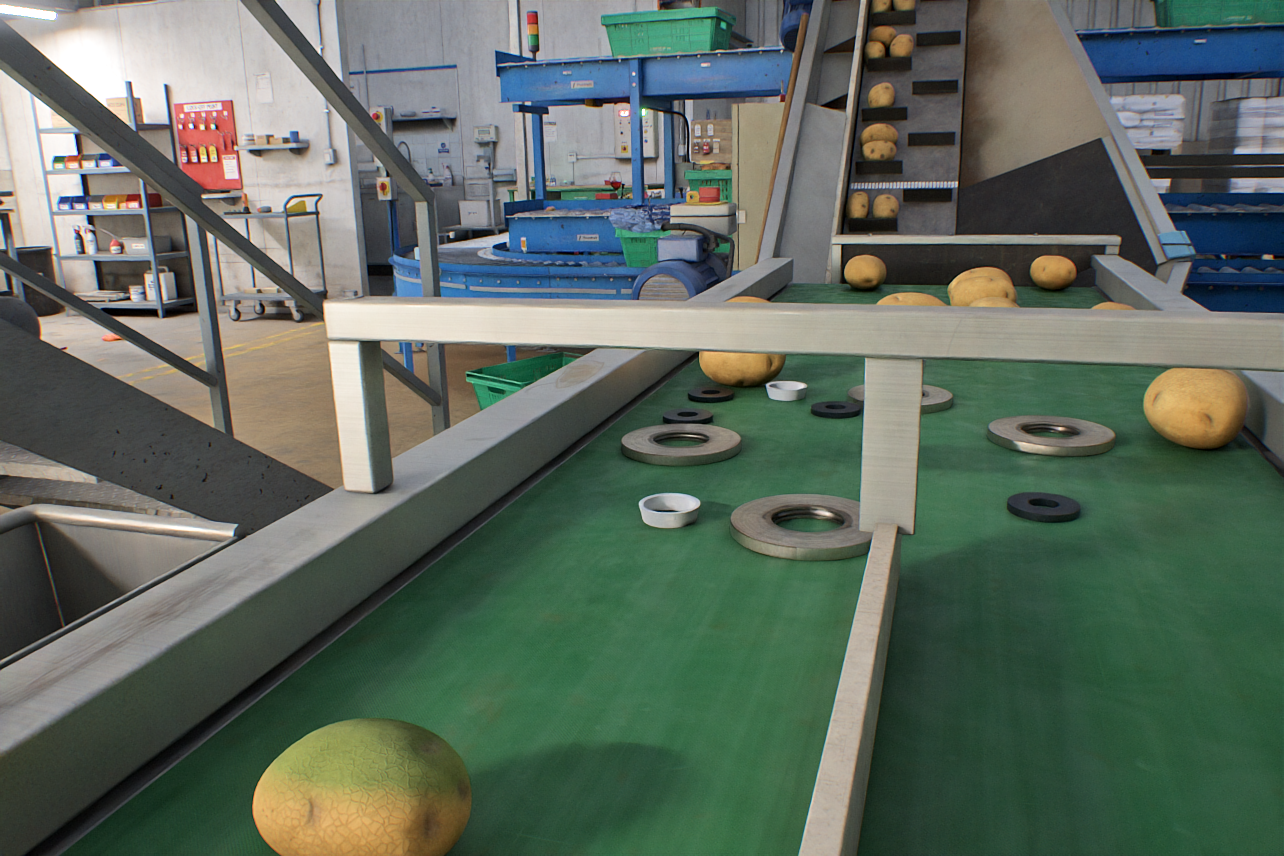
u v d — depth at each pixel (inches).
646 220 164.28
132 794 16.61
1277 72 173.61
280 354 239.42
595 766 16.74
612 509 29.21
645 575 24.48
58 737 15.00
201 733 18.42
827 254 108.00
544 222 204.06
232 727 18.17
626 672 19.83
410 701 18.94
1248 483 29.89
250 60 290.97
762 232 130.09
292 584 20.41
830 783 12.51
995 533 26.54
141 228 318.93
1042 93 111.97
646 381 43.70
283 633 20.20
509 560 25.63
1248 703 17.98
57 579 24.50
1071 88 109.26
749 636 21.19
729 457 33.86
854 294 73.59
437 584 24.27
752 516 27.28
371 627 22.06
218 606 18.67
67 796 15.21
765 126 132.32
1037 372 45.90
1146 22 450.90
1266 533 25.95
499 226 391.85
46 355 66.99
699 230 76.17
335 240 298.09
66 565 24.27
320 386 202.35
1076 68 110.12
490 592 23.73
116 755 16.12
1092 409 39.04
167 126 303.06
